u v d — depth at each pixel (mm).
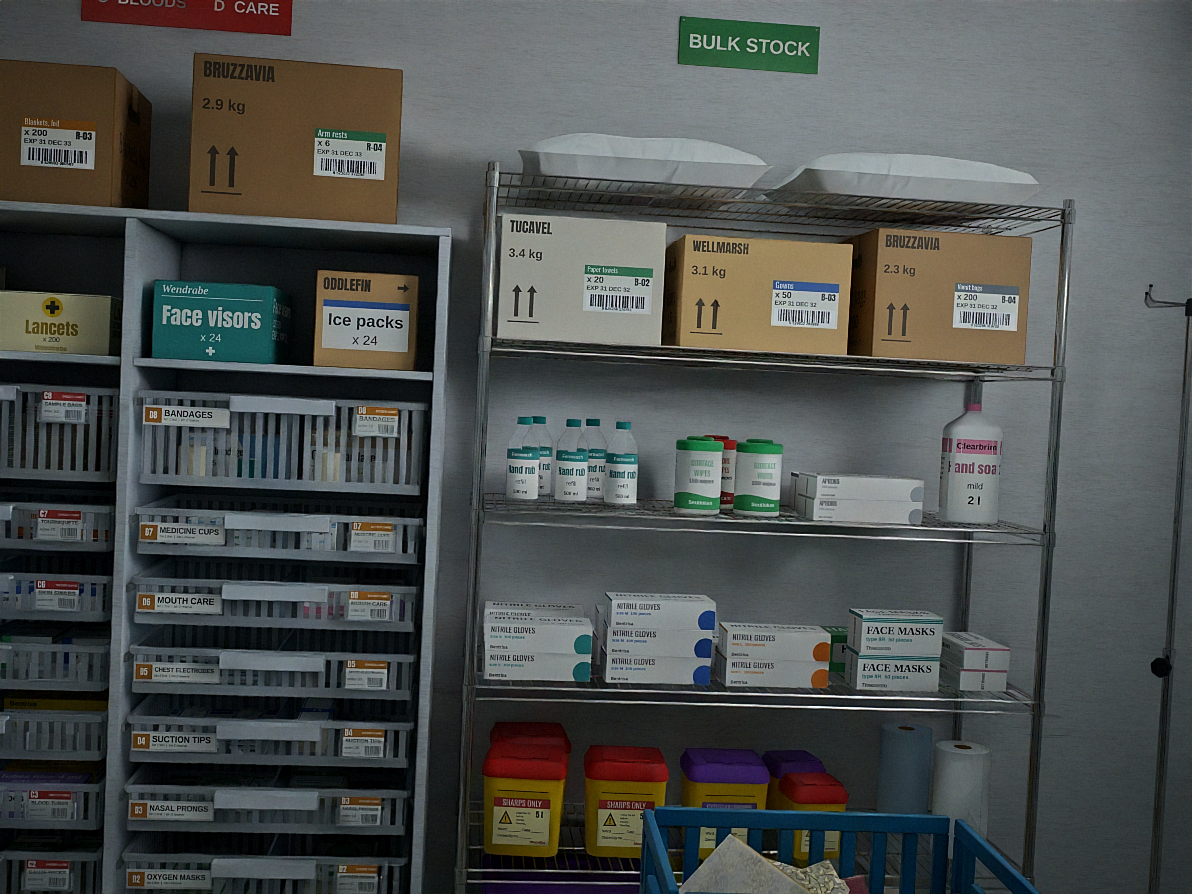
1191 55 3553
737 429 3481
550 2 3391
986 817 3183
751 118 3451
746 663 3045
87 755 2936
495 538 3434
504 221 2948
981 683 3125
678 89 3430
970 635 3290
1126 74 3538
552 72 3399
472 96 3383
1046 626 3037
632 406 3453
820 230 3479
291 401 2881
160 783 3236
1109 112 3538
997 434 3163
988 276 3058
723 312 3008
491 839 3032
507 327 2958
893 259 3032
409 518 3378
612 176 2977
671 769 3501
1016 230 3528
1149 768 3623
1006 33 3504
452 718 3443
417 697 3230
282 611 3027
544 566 3449
